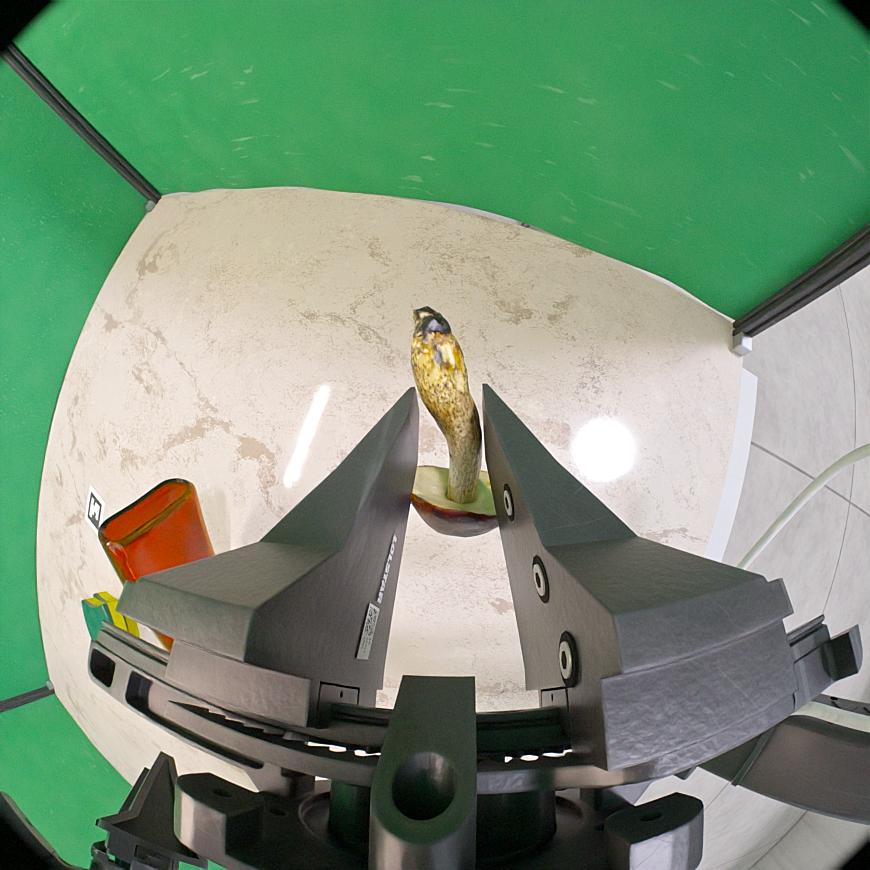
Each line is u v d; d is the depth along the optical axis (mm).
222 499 295
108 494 312
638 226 242
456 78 163
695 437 268
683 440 269
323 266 323
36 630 282
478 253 311
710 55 63
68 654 282
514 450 67
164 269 356
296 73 164
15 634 214
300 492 290
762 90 62
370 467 66
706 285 262
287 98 196
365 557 59
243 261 337
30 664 229
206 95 179
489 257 309
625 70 107
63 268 277
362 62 155
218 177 341
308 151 275
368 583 61
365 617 60
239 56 135
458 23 111
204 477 300
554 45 111
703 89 90
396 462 75
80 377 351
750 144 105
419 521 278
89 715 260
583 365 286
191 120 214
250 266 335
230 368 315
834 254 117
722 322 281
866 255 86
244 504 292
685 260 252
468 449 93
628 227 249
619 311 291
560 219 282
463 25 112
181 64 124
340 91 188
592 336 290
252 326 320
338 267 321
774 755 53
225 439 304
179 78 142
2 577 216
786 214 131
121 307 358
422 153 256
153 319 342
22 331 237
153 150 262
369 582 62
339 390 300
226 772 243
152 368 329
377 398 296
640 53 89
